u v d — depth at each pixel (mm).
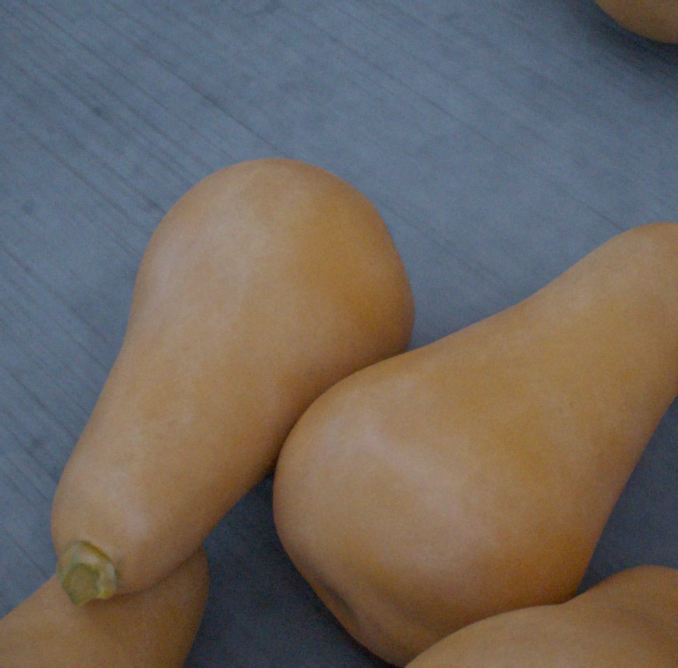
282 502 313
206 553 365
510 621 248
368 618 306
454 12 466
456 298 400
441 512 291
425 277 406
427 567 291
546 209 414
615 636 241
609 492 314
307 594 354
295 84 457
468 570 291
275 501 318
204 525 313
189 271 333
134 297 349
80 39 483
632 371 317
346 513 296
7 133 461
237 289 327
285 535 314
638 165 419
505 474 295
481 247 409
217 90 460
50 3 496
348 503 296
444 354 316
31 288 422
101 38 481
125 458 304
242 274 328
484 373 309
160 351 321
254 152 442
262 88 458
